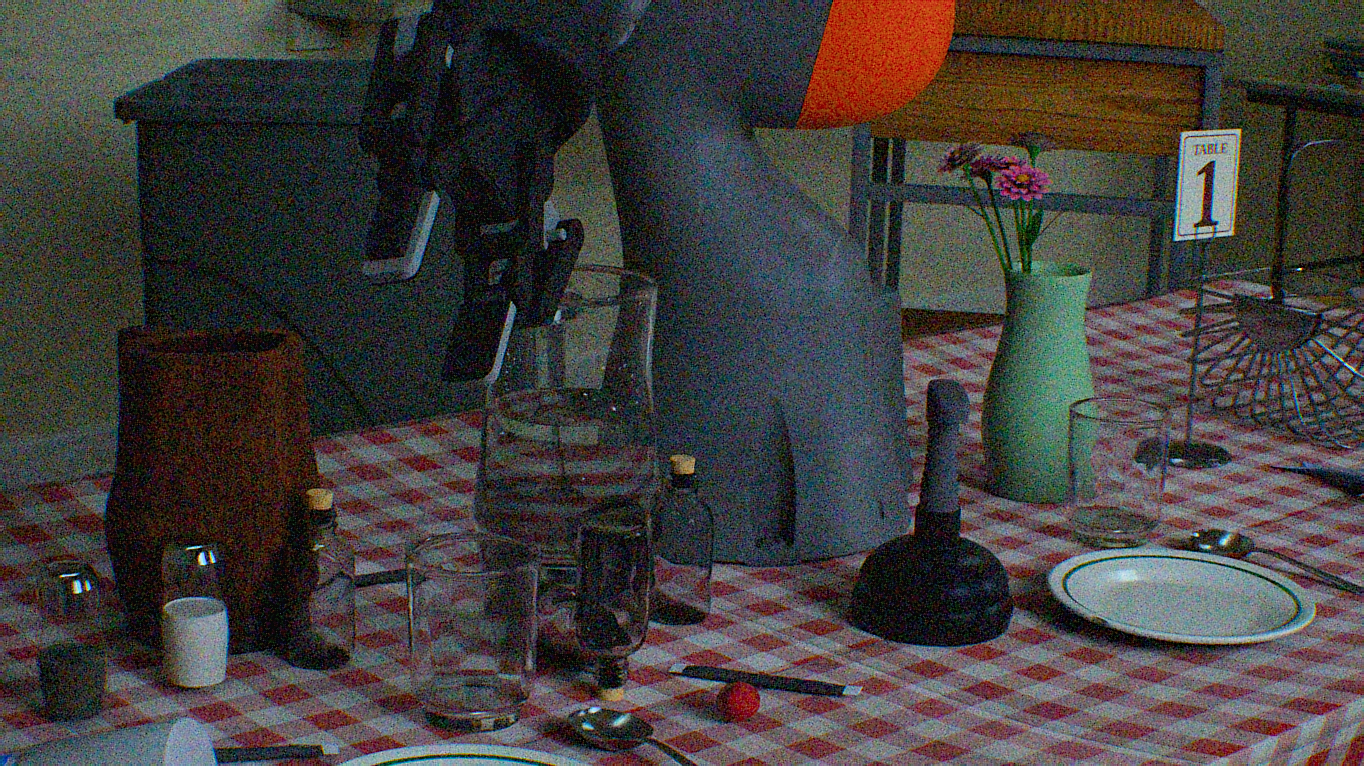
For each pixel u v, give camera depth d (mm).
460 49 881
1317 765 1238
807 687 1278
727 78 1484
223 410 1268
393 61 853
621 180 1534
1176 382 2073
